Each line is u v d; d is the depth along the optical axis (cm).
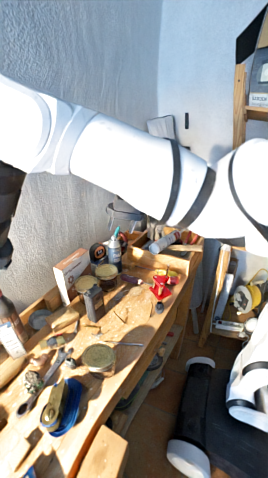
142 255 103.6
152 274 98.1
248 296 141.6
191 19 111.8
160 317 75.1
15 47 52.7
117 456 36.1
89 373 53.6
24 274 76.7
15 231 69.8
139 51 107.4
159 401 114.1
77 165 18.4
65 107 14.7
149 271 100.1
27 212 73.4
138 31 101.5
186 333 168.6
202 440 81.4
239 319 150.8
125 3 88.1
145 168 17.5
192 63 121.8
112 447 37.2
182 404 96.8
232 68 112.8
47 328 67.8
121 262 97.2
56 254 91.6
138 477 84.6
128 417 75.6
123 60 97.4
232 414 85.4
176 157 17.6
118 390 50.5
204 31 111.1
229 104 124.4
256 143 15.8
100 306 72.0
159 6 113.1
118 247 92.5
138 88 118.2
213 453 80.3
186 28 114.4
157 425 100.5
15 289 73.3
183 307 121.0
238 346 150.3
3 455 37.3
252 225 18.4
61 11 62.5
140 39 104.9
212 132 139.2
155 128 135.8
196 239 119.0
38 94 13.7
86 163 18.0
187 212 19.0
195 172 17.8
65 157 17.4
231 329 141.3
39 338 63.3
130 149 17.4
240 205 16.9
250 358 70.5
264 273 161.9
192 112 138.9
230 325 141.9
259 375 66.6
